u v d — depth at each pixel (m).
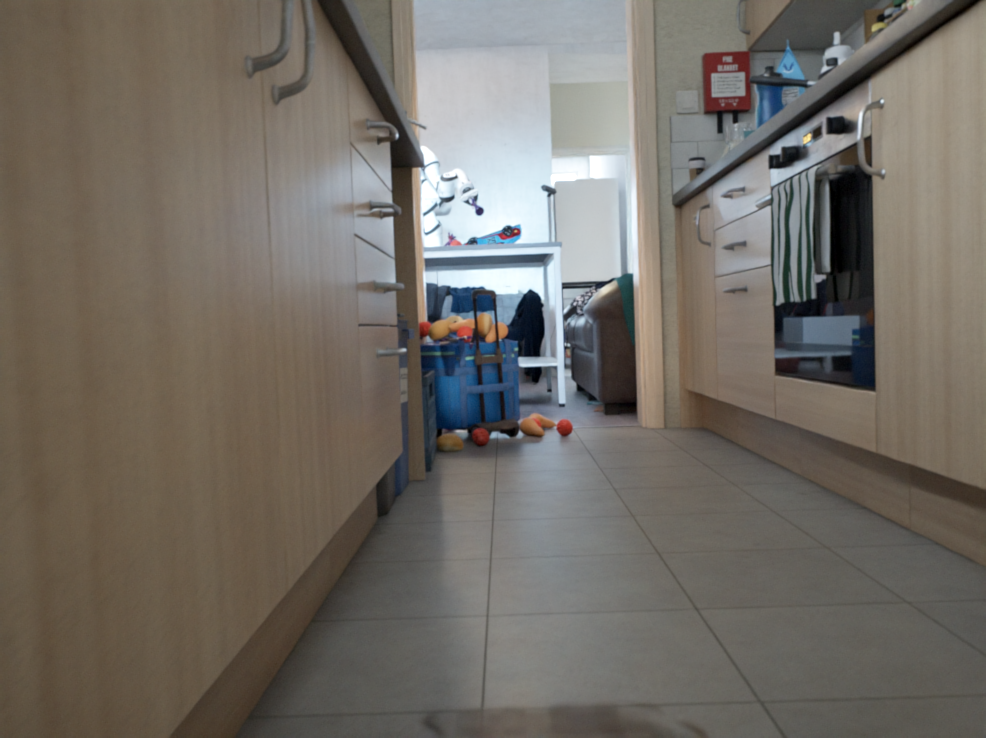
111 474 0.496
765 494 2.007
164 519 0.569
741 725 0.871
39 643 0.414
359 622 1.223
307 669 1.059
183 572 0.599
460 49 6.896
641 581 1.368
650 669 1.020
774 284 1.992
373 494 1.836
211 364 0.671
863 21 2.904
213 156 0.694
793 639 1.098
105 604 0.483
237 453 0.728
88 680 0.460
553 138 7.888
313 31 0.887
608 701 0.937
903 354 1.492
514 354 3.287
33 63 0.428
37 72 0.431
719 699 0.932
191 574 0.614
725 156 2.491
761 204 2.083
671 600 1.269
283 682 1.022
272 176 0.873
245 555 0.740
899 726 0.856
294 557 0.906
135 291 0.537
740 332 2.514
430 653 1.096
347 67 1.344
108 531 0.490
